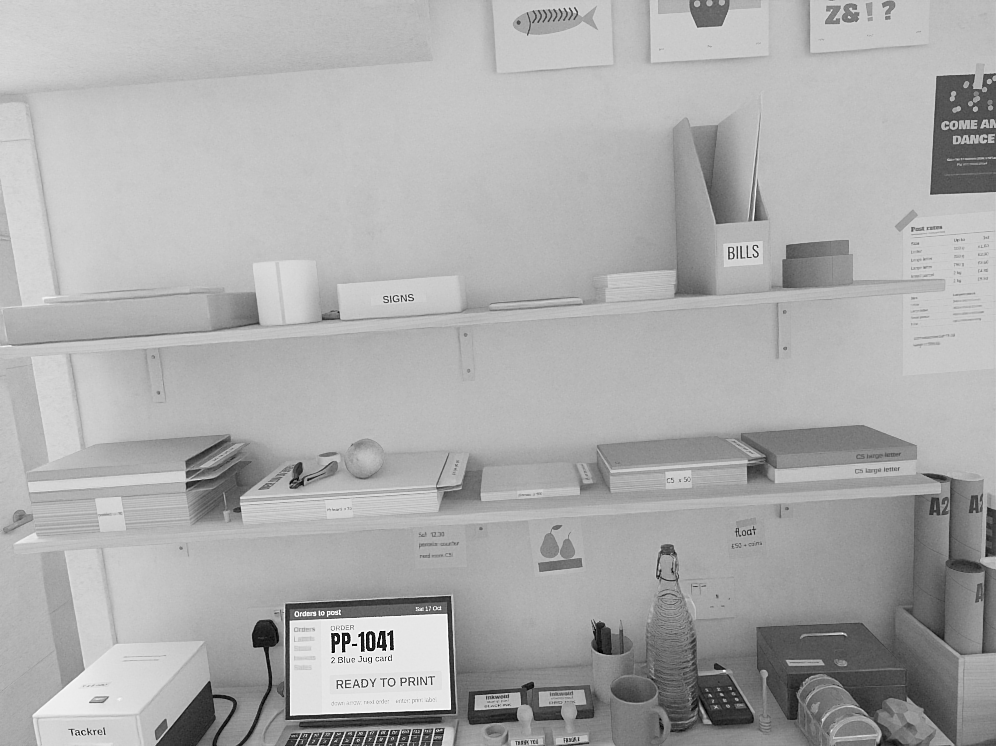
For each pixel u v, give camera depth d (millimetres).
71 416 1325
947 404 1317
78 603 1382
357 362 1319
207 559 1381
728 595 1370
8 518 2251
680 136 1189
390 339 1312
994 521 1258
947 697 1187
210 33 1039
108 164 1270
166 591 1392
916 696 1283
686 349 1308
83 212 1284
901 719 1066
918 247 1274
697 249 1134
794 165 1256
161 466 1118
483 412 1330
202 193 1276
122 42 1049
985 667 1150
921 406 1318
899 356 1305
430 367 1319
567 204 1271
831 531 1357
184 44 1075
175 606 1397
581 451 1339
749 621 1387
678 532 1361
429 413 1332
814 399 1319
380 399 1329
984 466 1334
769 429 1329
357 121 1254
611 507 1086
